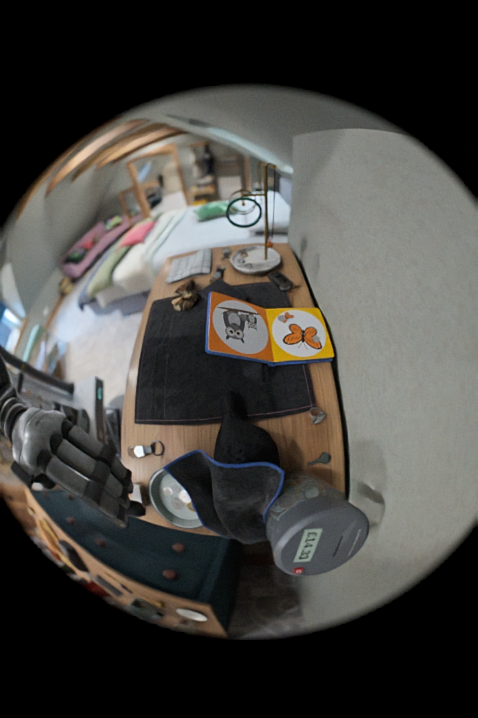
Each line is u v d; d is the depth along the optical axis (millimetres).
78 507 376
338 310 297
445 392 82
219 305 285
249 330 300
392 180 60
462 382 62
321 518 94
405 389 141
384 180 70
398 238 105
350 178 121
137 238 1154
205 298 381
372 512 147
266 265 423
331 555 73
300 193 313
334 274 284
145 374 325
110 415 909
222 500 184
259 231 1036
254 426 244
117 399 976
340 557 69
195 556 359
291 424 277
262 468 185
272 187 1690
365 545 119
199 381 312
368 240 158
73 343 1630
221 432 240
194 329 359
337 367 327
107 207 2172
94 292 1119
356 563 106
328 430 267
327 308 346
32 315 1407
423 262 85
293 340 319
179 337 354
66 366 1490
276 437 271
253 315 321
